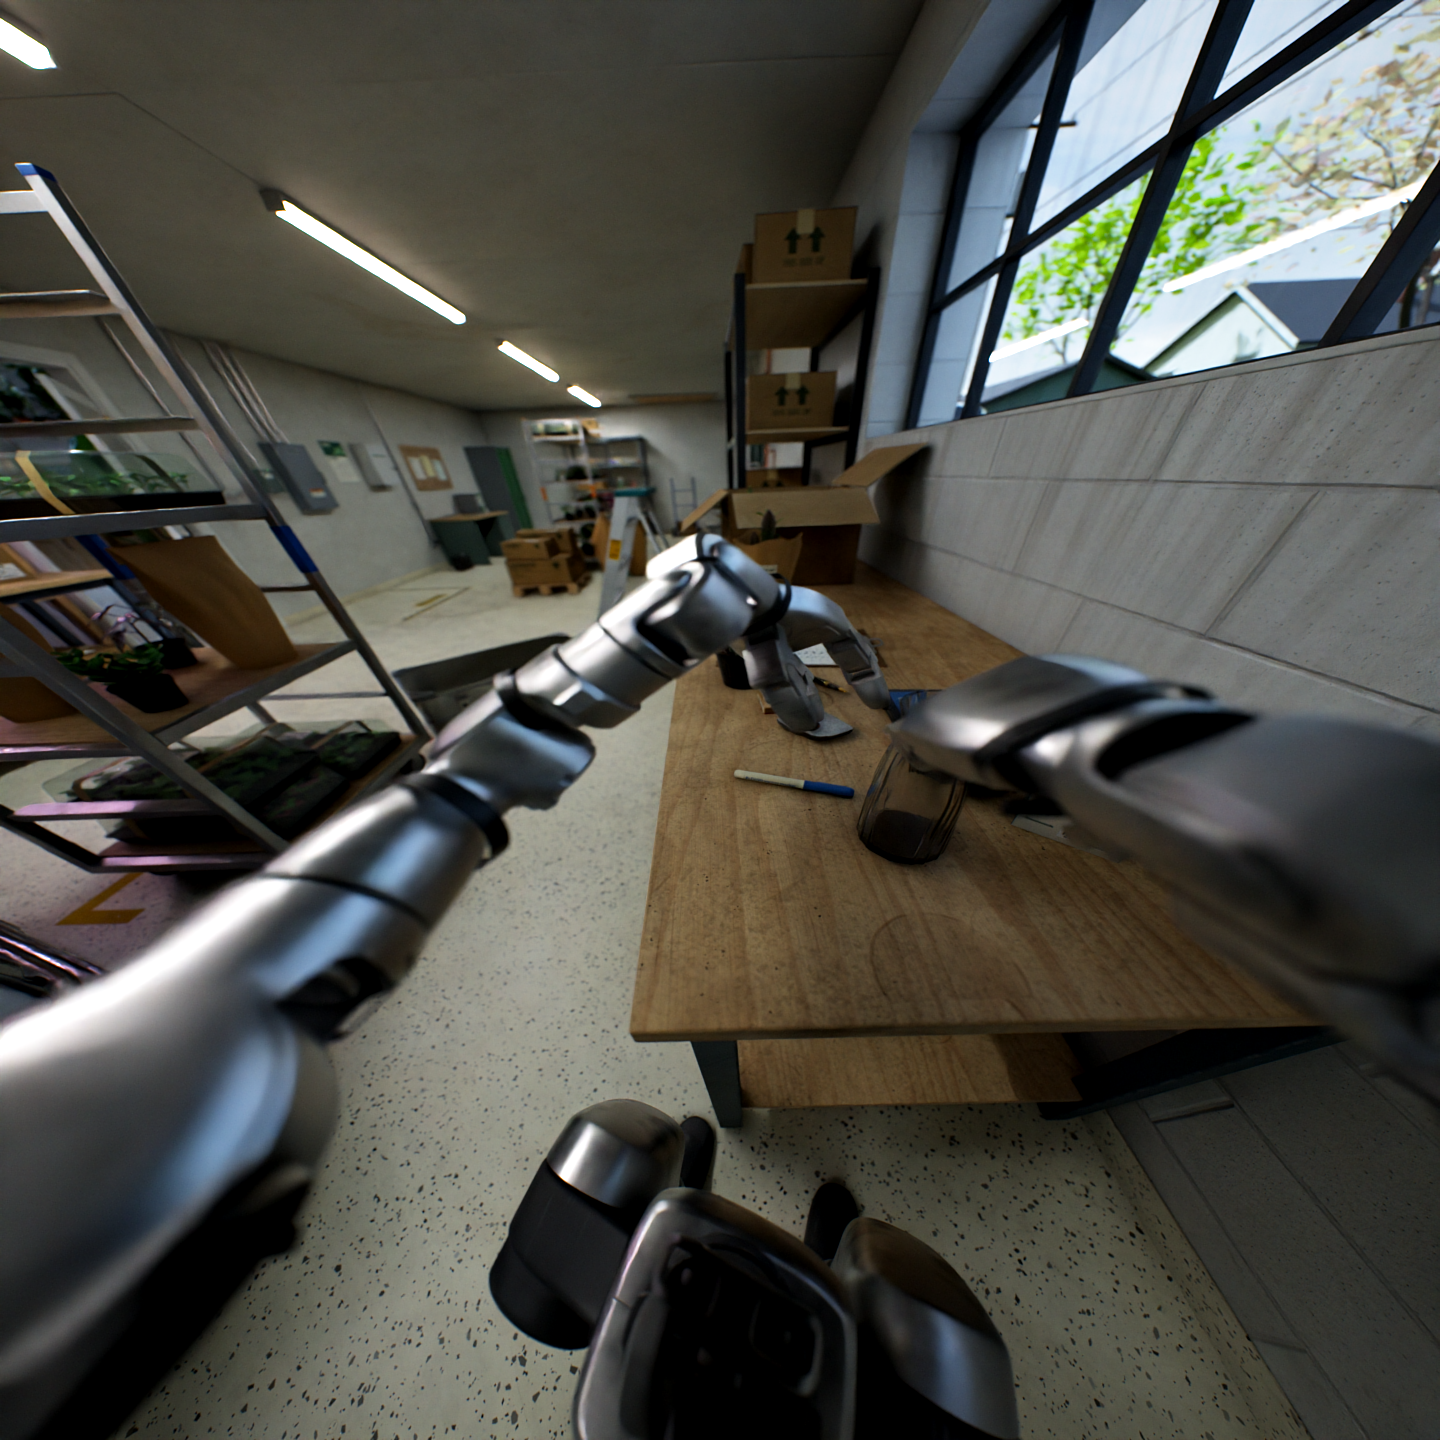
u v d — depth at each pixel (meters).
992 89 1.041
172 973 0.112
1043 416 0.773
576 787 1.661
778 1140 0.769
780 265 1.416
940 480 1.124
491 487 6.968
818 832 0.449
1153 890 0.376
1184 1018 0.291
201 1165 0.086
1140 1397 0.548
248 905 0.132
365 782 1.461
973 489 0.988
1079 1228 0.669
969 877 0.394
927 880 0.393
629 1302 0.246
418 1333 0.608
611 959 1.067
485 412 7.083
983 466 0.948
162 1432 0.550
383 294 2.579
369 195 1.691
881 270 1.400
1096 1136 0.747
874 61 1.212
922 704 0.210
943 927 0.353
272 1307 0.631
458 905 1.218
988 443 0.927
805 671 0.390
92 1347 0.072
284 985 0.119
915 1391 0.247
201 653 1.395
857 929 0.354
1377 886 0.078
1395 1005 0.092
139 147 1.410
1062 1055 0.740
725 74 1.234
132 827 1.188
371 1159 0.766
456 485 6.366
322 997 0.147
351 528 4.445
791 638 0.322
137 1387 0.089
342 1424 0.551
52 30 1.046
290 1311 0.628
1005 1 0.842
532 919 1.171
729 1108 0.638
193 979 0.112
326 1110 0.119
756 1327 0.216
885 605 1.161
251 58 1.133
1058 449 0.745
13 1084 0.088
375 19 1.051
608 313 3.025
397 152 1.477
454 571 5.718
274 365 3.740
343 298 2.612
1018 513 0.850
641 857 1.347
